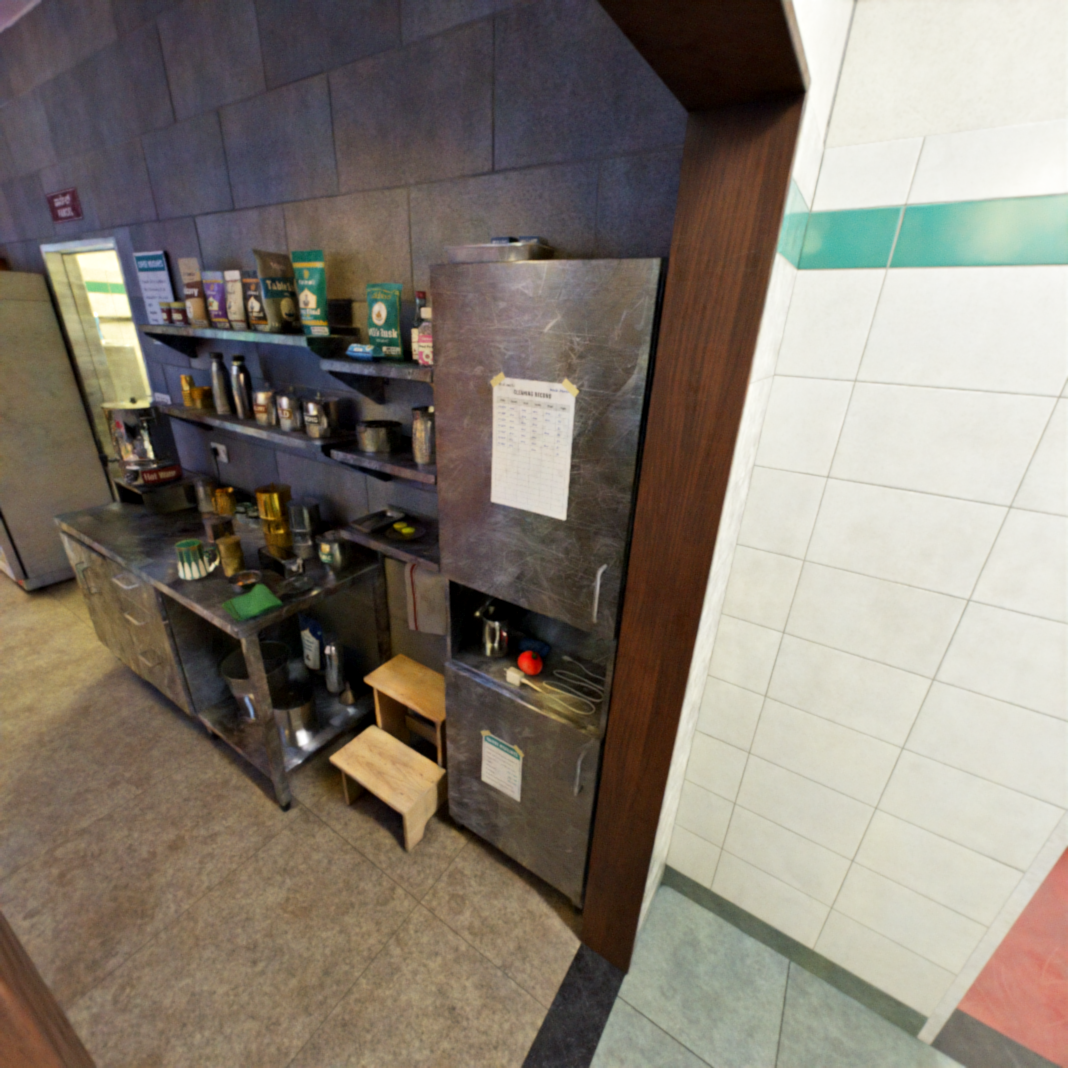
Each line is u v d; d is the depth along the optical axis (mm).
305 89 1505
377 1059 1285
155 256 2226
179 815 1884
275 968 1455
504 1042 1324
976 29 770
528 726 1422
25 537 3188
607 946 1480
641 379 936
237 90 1661
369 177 1477
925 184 849
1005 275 831
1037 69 750
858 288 940
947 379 911
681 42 557
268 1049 1294
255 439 2275
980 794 1094
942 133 822
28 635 2872
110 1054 1274
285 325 1701
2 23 2335
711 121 726
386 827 1872
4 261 3253
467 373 1153
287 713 1911
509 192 1256
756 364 863
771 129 691
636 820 1251
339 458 1595
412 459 1518
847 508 1063
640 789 1211
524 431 1115
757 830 1442
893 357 944
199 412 2110
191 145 1880
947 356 902
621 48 1029
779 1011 1408
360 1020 1355
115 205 2312
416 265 1482
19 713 2323
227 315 1932
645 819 1233
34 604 3171
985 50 772
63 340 3164
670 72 622
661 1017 1385
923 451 963
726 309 790
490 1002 1401
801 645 1207
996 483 919
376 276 1580
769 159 703
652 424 913
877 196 887
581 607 1183
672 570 983
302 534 1976
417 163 1374
